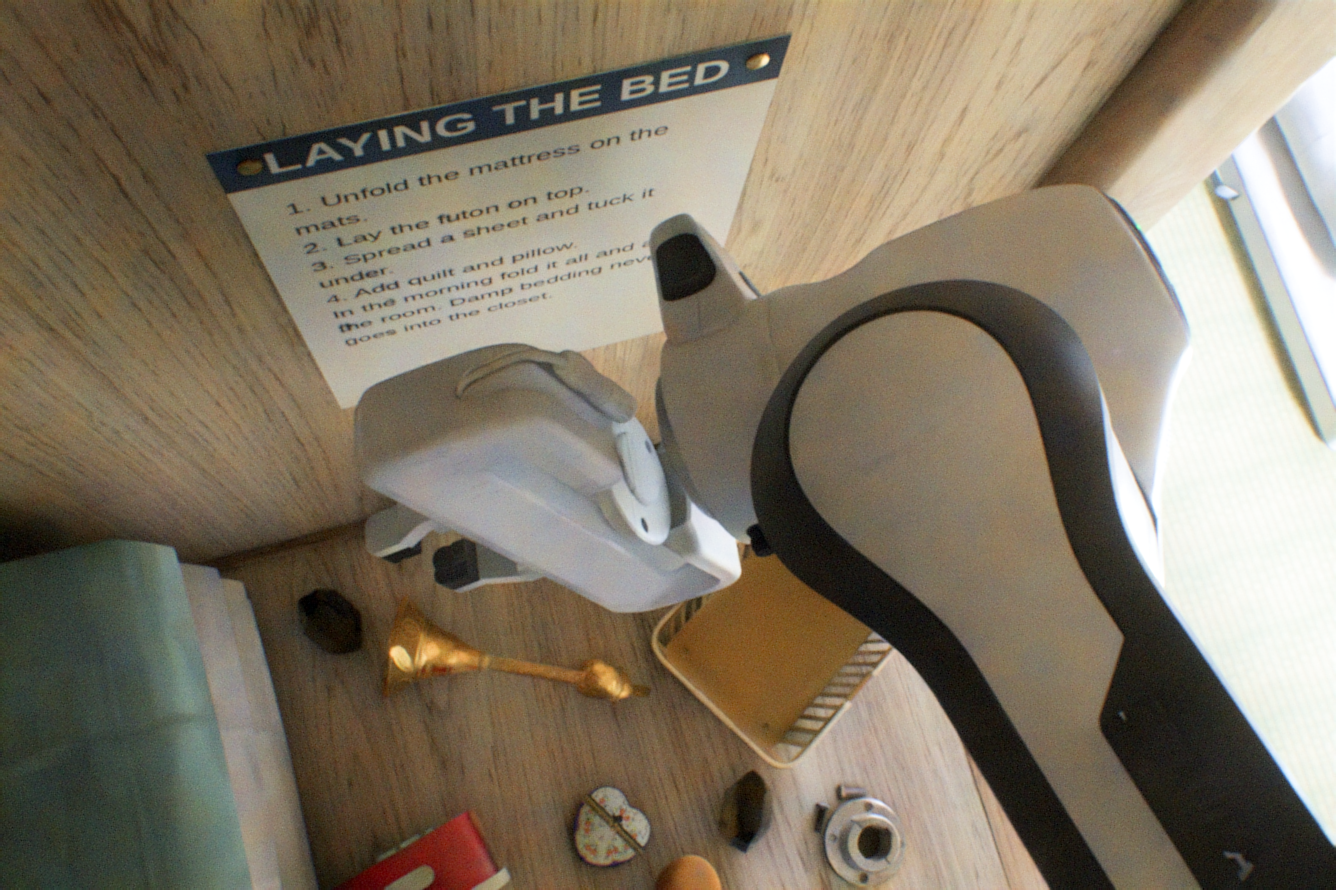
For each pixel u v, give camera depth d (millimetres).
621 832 955
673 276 507
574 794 963
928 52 515
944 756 1001
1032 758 305
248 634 854
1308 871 279
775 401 365
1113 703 299
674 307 498
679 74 473
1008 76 559
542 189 530
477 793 955
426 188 500
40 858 652
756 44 468
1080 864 296
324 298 570
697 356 476
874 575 330
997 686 312
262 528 918
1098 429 327
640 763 974
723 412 464
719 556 555
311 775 945
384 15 389
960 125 594
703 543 542
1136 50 571
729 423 463
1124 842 292
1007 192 699
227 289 536
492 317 652
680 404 470
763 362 460
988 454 321
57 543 809
